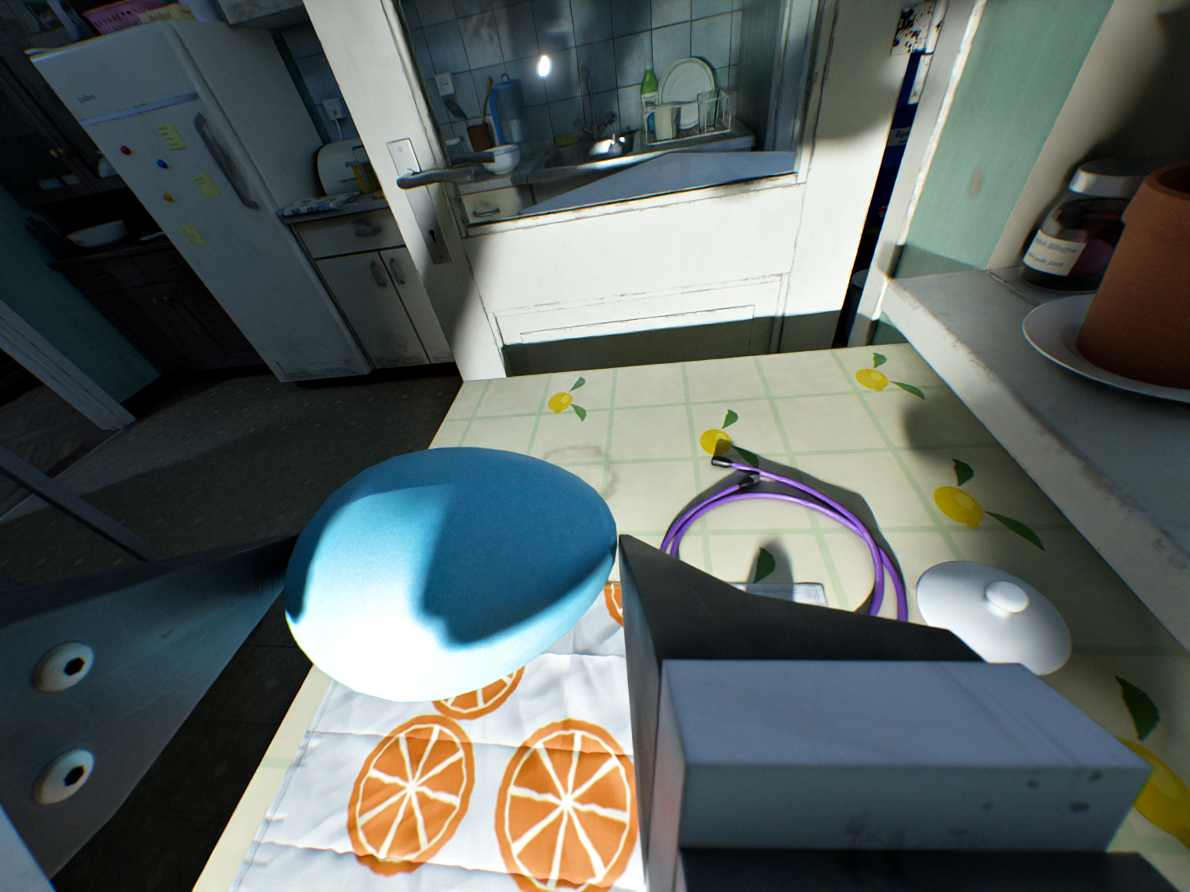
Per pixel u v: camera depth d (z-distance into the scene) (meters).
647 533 0.442
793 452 0.491
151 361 2.570
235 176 1.628
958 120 0.516
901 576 0.368
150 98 1.479
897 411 0.512
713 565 0.404
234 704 1.160
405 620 0.077
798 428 0.518
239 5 1.500
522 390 0.679
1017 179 0.437
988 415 0.361
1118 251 0.309
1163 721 0.273
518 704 0.341
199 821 0.973
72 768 0.057
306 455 1.966
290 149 1.807
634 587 0.069
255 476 1.910
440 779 0.313
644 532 0.443
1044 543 0.369
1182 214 0.262
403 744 0.333
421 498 0.083
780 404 0.555
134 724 0.066
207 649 0.079
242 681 1.205
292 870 0.288
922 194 0.590
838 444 0.489
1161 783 0.254
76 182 2.072
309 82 1.867
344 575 0.078
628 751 0.307
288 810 0.314
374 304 1.993
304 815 0.310
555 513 0.088
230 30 1.568
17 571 1.700
